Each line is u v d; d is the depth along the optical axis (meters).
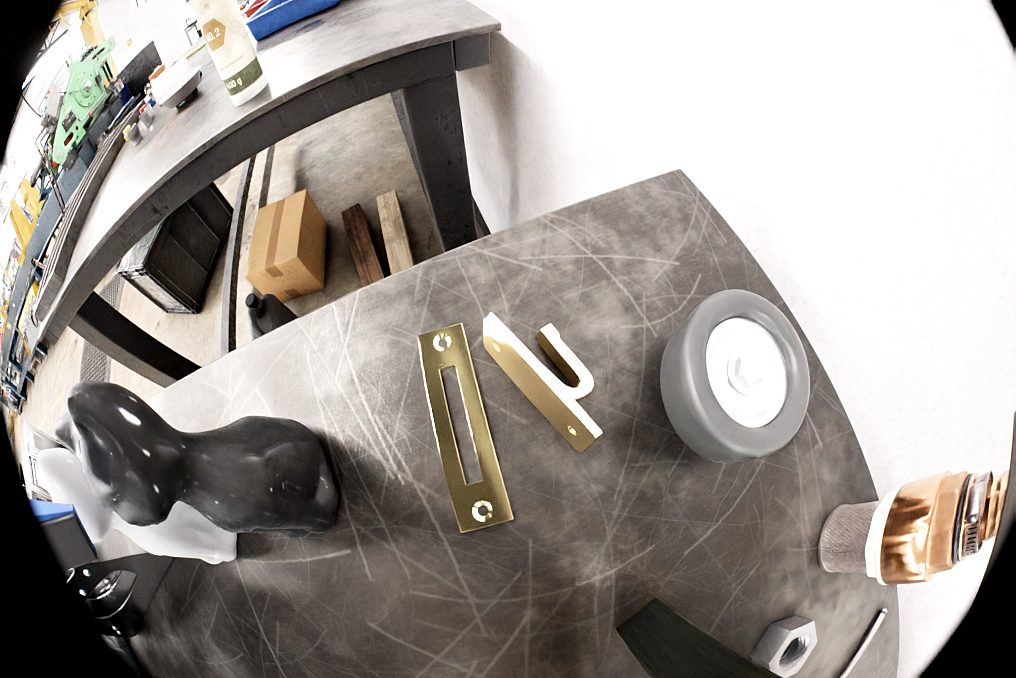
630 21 0.236
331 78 0.294
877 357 0.130
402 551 0.101
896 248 0.105
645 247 0.172
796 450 0.117
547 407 0.122
